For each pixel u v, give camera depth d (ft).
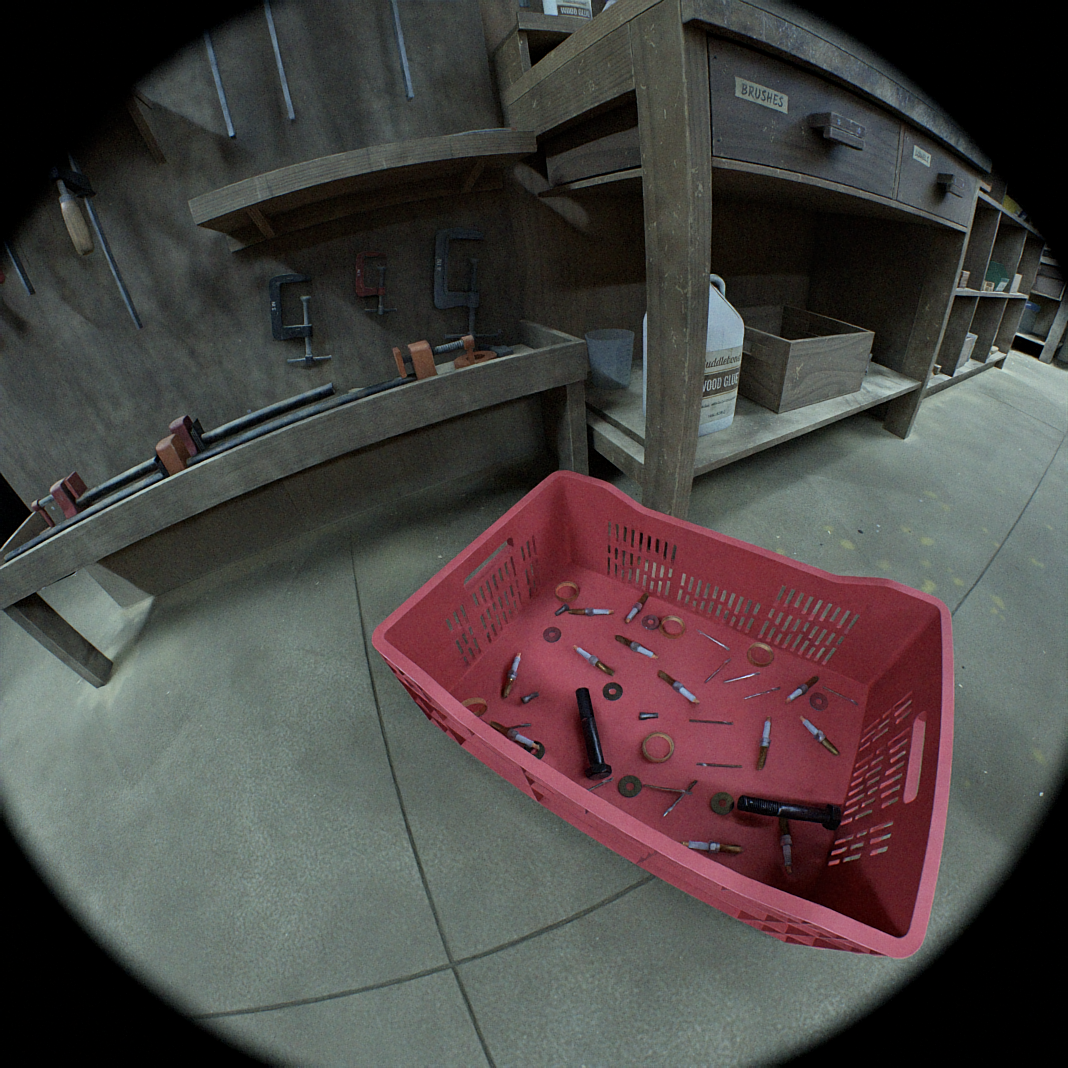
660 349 1.753
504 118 1.931
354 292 2.295
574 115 1.431
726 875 0.791
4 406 1.511
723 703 1.700
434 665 1.799
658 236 1.422
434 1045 0.807
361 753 1.773
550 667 2.001
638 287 3.087
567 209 2.499
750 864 1.151
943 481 2.674
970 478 2.645
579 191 2.066
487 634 2.262
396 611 1.557
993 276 3.130
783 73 0.920
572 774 1.573
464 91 1.732
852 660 1.570
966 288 2.981
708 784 1.435
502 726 1.741
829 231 3.147
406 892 1.268
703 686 1.787
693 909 1.102
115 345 1.757
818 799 1.266
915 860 0.636
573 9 1.391
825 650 1.652
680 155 1.101
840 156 1.215
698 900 1.124
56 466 1.897
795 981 0.806
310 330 2.263
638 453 2.385
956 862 0.898
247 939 1.062
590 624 2.169
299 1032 0.802
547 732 1.738
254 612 2.594
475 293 2.535
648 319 1.736
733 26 0.736
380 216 2.067
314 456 1.984
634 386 3.034
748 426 2.393
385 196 1.959
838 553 2.306
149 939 0.976
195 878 1.238
